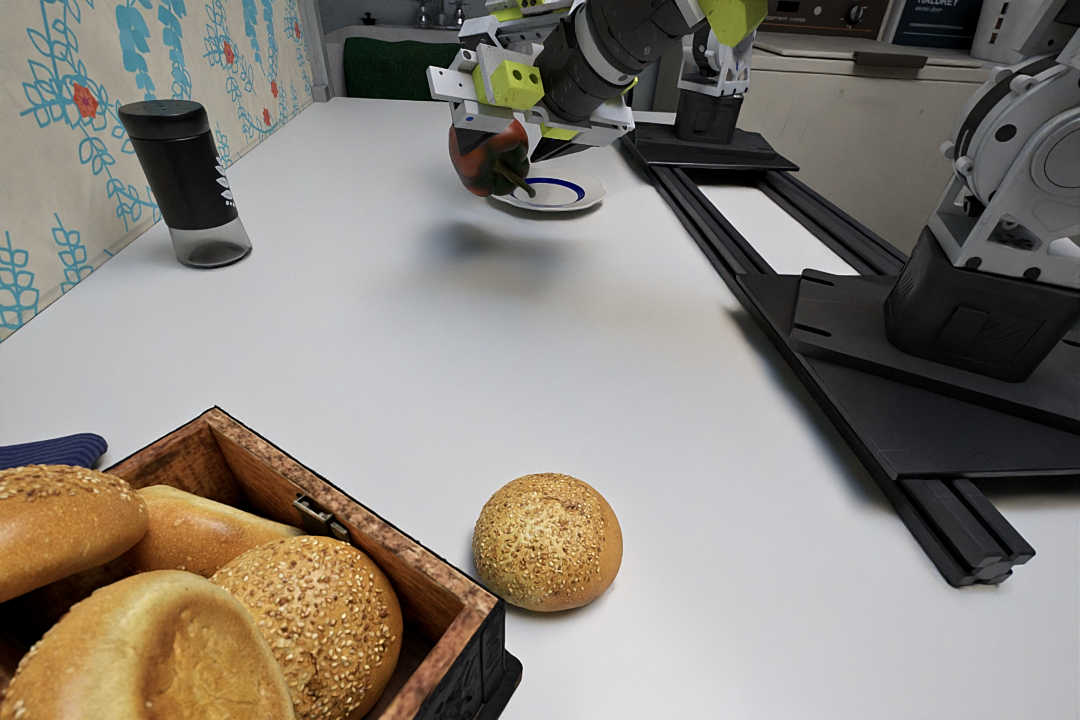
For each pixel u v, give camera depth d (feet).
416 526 0.890
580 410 1.151
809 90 3.981
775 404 1.208
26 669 0.340
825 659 0.754
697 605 0.808
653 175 2.430
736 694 0.710
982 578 0.847
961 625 0.808
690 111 2.444
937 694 0.725
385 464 0.995
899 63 3.835
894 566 0.884
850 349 1.142
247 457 0.729
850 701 0.711
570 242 1.860
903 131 4.236
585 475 1.003
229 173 2.212
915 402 1.058
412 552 0.604
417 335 1.342
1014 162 0.900
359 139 2.740
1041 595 0.857
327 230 1.817
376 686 0.593
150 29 1.760
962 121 1.014
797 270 1.789
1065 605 0.845
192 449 0.743
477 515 0.915
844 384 1.092
